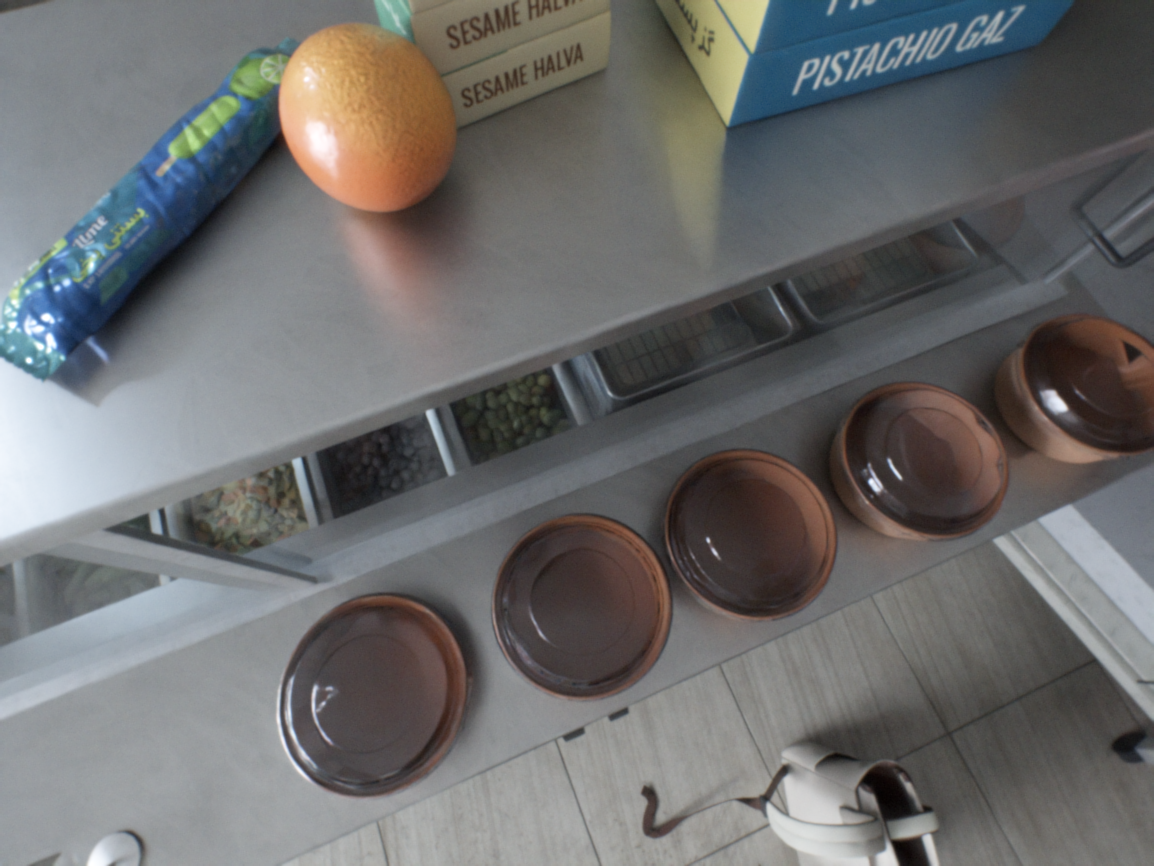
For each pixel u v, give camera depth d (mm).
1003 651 1360
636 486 581
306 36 341
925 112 324
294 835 479
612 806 1249
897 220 300
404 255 290
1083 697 1328
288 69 242
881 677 1339
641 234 295
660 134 317
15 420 259
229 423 259
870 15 281
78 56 335
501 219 298
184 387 265
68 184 304
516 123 320
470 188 304
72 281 256
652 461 590
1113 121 323
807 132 319
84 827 480
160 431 258
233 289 283
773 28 268
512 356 272
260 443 256
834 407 611
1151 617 1126
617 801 1252
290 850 475
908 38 302
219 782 492
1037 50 341
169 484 251
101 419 260
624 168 309
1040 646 1364
